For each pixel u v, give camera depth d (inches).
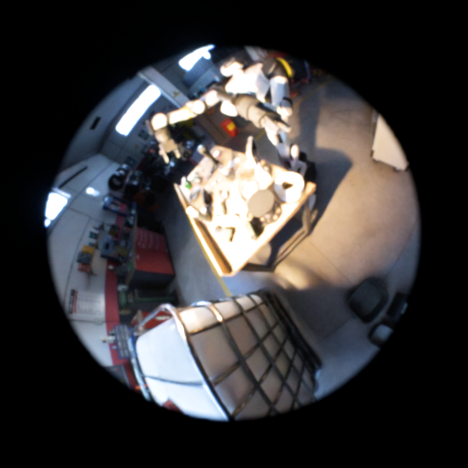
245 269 32.62
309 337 36.40
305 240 50.67
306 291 44.09
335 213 45.75
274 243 51.66
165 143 23.18
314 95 69.56
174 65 107.72
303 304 42.94
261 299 41.20
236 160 39.22
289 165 46.24
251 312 31.27
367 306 27.84
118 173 126.05
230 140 112.79
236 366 14.52
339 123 51.43
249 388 12.46
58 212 46.51
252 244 26.85
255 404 9.86
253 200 24.09
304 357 28.67
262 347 21.69
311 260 46.85
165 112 178.33
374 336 21.17
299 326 40.41
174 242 108.57
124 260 81.14
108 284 60.86
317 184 53.68
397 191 28.10
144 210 145.10
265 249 53.11
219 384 11.38
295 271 49.25
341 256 40.18
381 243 30.92
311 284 43.90
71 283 37.11
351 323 29.34
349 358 23.23
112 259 74.81
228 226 32.17
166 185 174.68
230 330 21.56
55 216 42.78
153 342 19.36
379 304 24.39
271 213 25.46
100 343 30.75
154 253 89.87
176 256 100.40
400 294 18.91
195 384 10.73
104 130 122.46
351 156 44.92
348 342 26.75
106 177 133.28
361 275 33.29
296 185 22.73
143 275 73.24
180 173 157.24
